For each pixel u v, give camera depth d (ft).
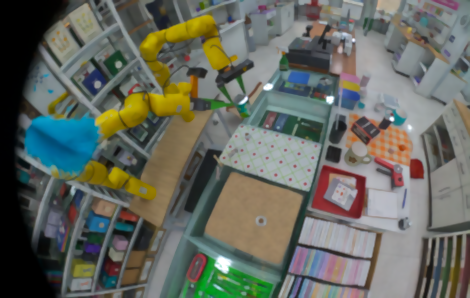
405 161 2.770
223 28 6.536
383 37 13.891
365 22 13.748
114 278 2.144
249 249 2.028
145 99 1.161
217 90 7.540
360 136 3.001
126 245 2.782
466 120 3.474
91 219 1.846
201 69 1.305
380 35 14.190
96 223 1.940
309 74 4.033
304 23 14.615
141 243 3.332
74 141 0.226
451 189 3.718
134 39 3.321
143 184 2.298
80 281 1.099
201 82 6.219
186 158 3.009
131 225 3.067
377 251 2.062
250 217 2.267
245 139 2.977
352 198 2.396
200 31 1.239
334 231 2.133
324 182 2.627
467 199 2.874
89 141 0.295
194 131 3.361
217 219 2.240
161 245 4.171
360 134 2.972
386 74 9.226
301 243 2.286
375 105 3.409
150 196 2.456
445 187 4.054
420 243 4.098
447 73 6.063
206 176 4.798
